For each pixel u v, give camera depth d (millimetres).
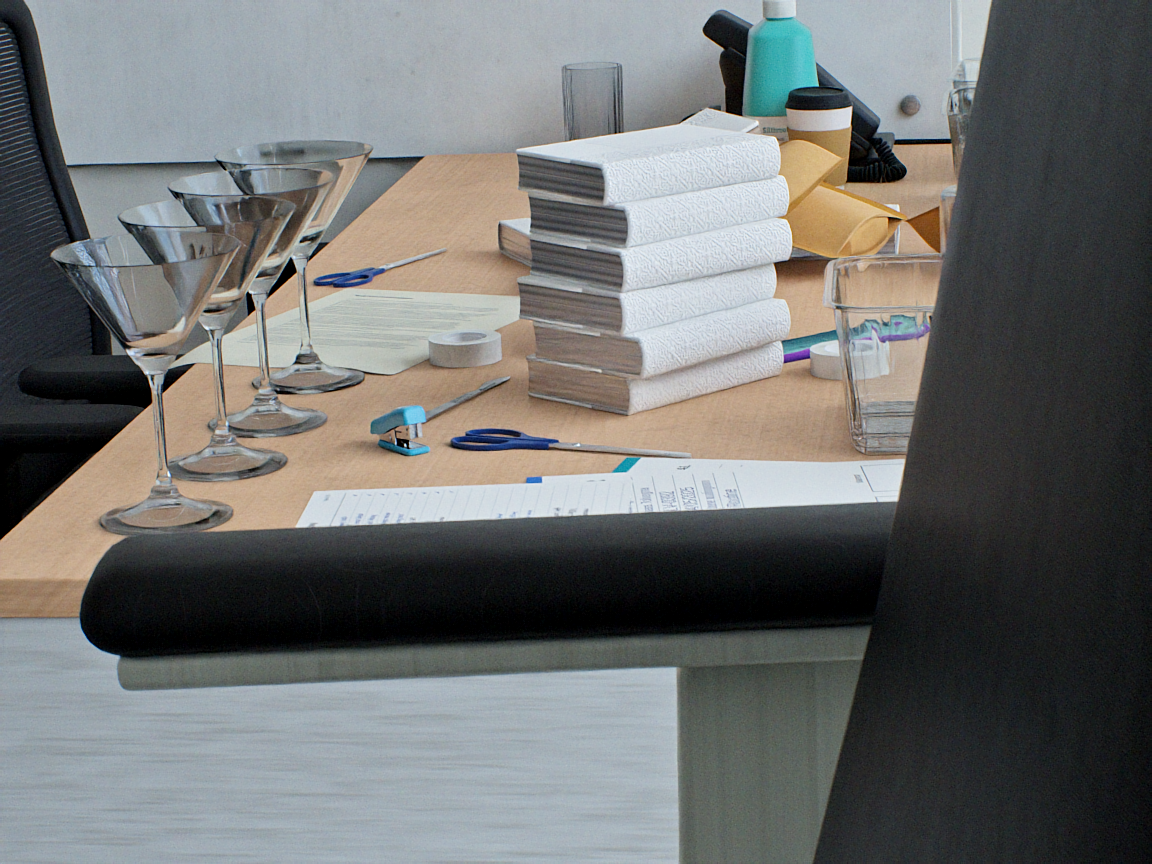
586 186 2226
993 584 791
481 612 1103
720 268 2262
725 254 2260
